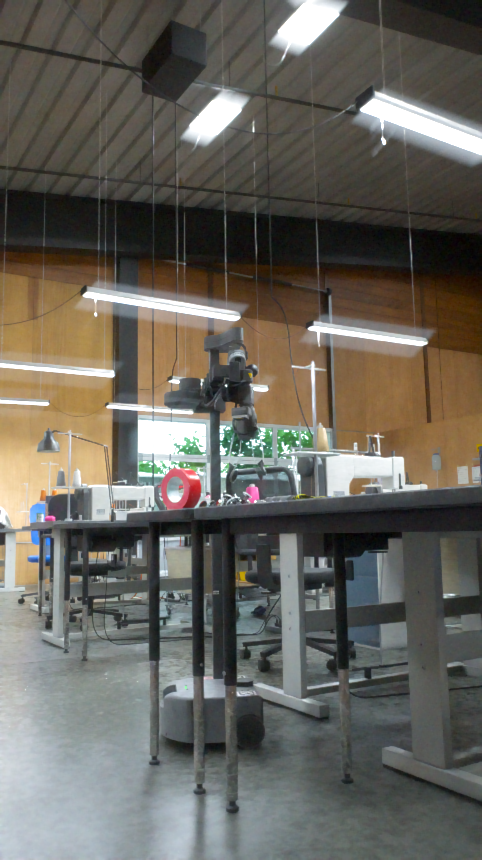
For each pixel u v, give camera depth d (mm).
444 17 6124
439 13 6309
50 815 1763
